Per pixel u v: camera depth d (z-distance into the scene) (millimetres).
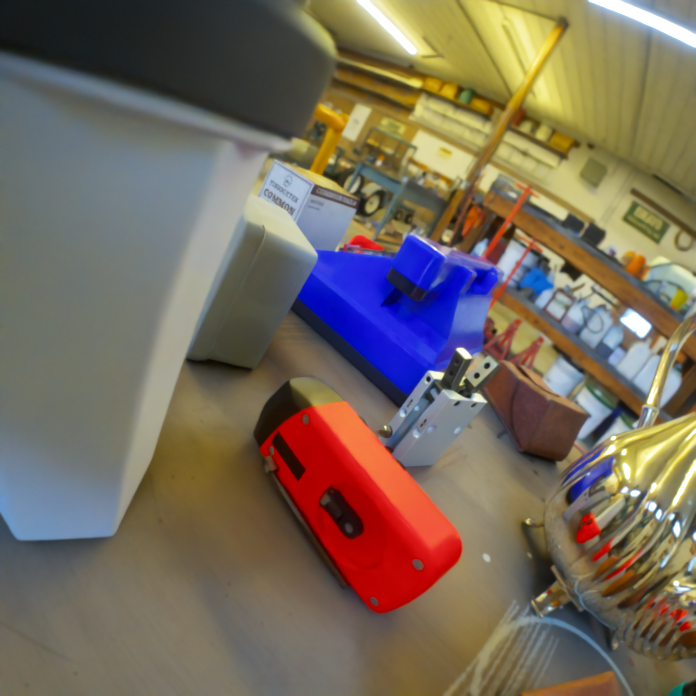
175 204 67
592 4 2624
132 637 108
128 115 52
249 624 133
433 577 137
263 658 124
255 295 230
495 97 7315
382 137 6764
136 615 115
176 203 67
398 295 331
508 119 3853
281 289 234
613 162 6201
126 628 109
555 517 208
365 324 329
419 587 139
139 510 150
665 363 258
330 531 177
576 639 190
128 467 112
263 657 124
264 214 241
